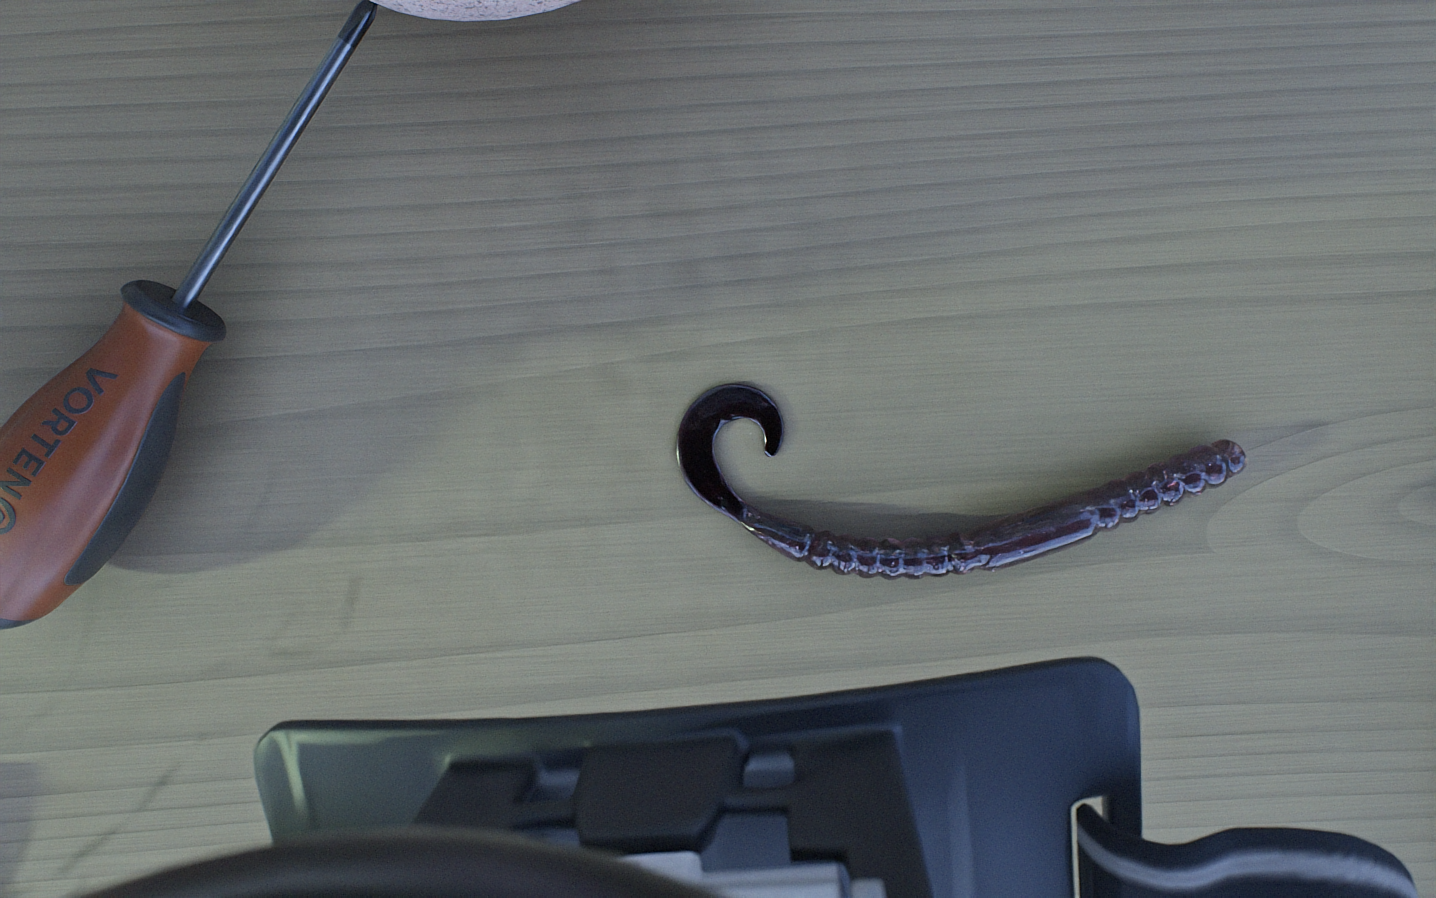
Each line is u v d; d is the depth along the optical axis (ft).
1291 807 0.616
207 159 0.534
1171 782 0.611
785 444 0.569
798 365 0.562
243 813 0.592
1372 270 0.566
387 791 0.185
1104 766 0.177
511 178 0.541
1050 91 0.544
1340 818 0.619
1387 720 0.609
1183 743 0.607
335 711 0.585
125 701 0.579
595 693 0.588
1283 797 0.615
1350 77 0.548
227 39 0.525
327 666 0.580
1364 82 0.549
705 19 0.532
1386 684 0.606
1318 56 0.546
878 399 0.567
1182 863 0.165
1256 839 0.168
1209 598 0.593
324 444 0.560
